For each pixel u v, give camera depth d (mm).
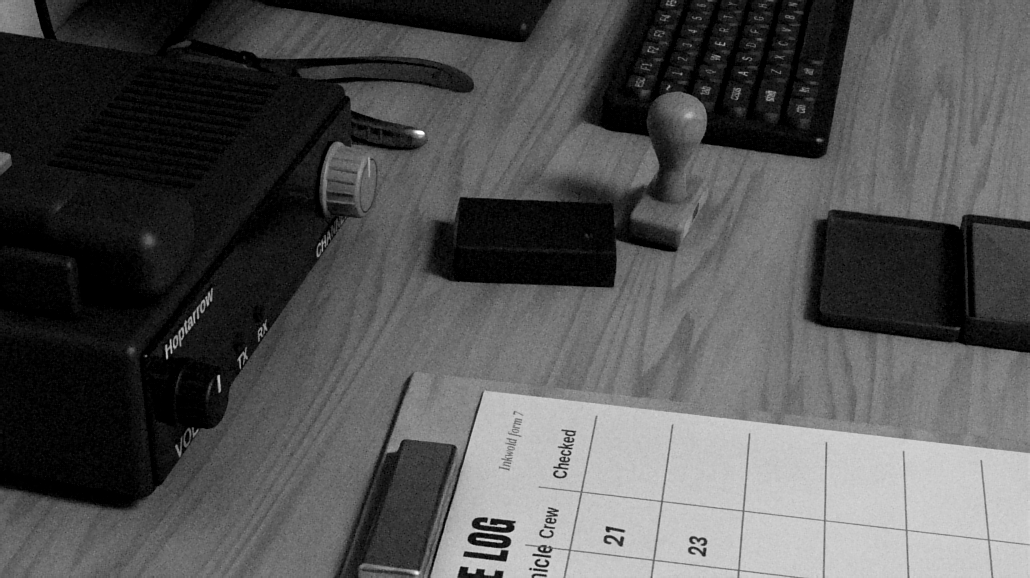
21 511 755
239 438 805
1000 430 844
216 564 735
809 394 859
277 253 840
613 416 825
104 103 872
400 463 772
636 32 1137
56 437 740
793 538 761
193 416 742
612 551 748
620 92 1066
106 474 746
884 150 1069
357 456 799
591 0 1224
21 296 716
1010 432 843
